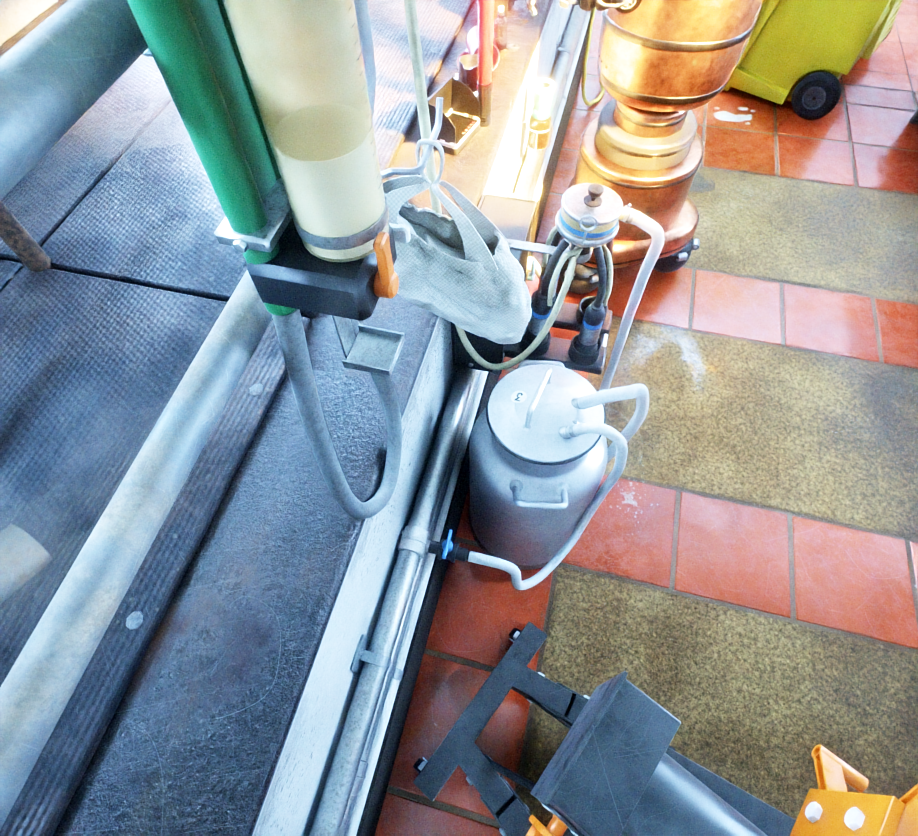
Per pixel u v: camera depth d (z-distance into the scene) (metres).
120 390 1.025
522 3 1.757
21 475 0.942
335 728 1.019
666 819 0.607
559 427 1.141
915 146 2.546
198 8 0.353
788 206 2.365
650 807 0.613
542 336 1.277
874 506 1.688
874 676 1.456
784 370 1.945
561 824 0.677
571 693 1.317
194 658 0.805
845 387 1.903
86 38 0.326
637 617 1.544
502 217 1.268
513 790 1.224
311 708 0.851
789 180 2.450
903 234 2.264
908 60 2.901
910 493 1.706
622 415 1.870
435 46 1.606
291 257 0.477
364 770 1.062
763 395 1.896
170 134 1.423
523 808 1.208
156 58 0.338
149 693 0.784
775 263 2.202
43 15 1.767
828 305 2.087
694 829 0.601
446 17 1.689
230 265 1.180
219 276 1.164
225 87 0.393
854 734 1.392
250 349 0.559
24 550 0.244
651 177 1.711
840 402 1.874
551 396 1.176
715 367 1.959
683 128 1.703
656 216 1.832
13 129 0.294
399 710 1.291
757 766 1.363
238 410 0.996
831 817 0.647
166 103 1.502
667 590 1.581
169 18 0.319
